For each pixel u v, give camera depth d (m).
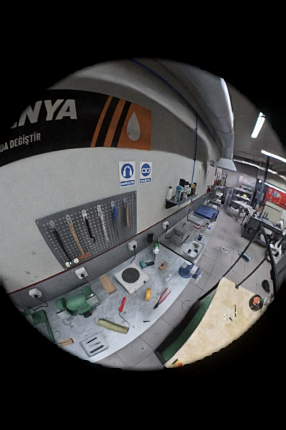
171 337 0.759
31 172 0.311
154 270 1.029
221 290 0.771
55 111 0.247
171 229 1.708
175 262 1.117
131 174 0.775
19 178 0.269
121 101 0.443
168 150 0.966
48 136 0.297
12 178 0.237
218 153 2.980
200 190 2.290
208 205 2.862
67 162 0.437
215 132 2.098
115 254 0.984
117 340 0.387
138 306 0.674
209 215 2.178
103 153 0.562
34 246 0.416
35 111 0.169
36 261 0.435
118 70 0.266
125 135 0.599
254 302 0.427
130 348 0.623
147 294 0.702
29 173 0.304
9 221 0.269
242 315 0.409
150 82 0.451
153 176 0.959
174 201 1.182
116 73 0.279
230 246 2.334
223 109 0.448
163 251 1.284
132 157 0.721
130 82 0.378
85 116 0.372
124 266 1.069
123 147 0.633
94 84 0.271
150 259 1.170
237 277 1.436
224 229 3.119
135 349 0.613
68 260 0.610
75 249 0.633
